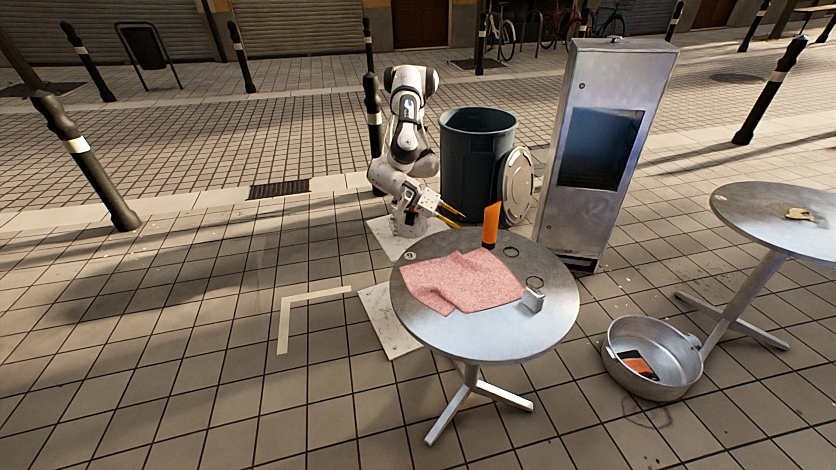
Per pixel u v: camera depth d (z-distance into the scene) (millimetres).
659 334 1769
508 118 2539
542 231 2084
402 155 1126
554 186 1904
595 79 1568
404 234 1635
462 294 1095
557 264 1213
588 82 1581
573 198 1920
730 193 1570
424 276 1170
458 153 2360
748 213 1444
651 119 1616
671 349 1742
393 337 1840
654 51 1465
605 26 7578
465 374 1460
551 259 1234
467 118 2684
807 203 1495
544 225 2058
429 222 1740
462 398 1473
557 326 1005
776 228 1361
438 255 1259
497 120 2632
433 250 1282
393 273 1188
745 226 1374
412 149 1126
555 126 1917
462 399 1475
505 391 1525
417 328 1006
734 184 1633
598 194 1876
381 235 1660
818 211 1447
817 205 1482
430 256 1256
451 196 2611
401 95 1225
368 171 1179
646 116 1610
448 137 2355
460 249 1284
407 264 1223
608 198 1877
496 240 1324
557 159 1814
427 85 1378
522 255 1253
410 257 1250
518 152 2453
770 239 1308
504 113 2561
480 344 961
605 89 1582
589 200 1907
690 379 1597
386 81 1378
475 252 1264
